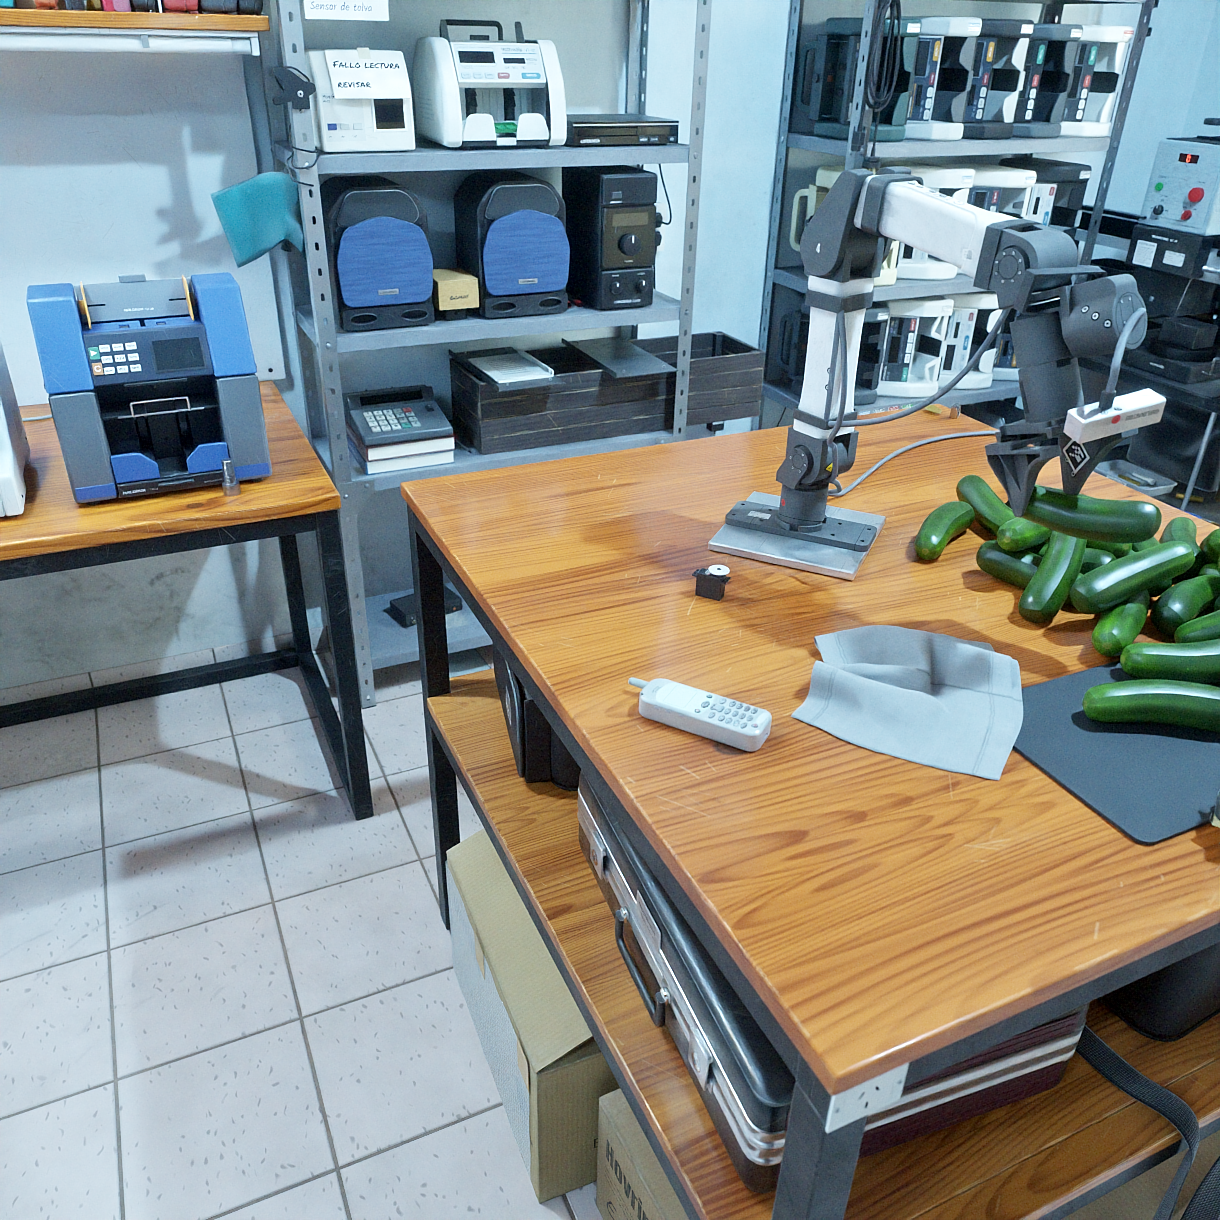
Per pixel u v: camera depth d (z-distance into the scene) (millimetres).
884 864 861
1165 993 1105
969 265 1049
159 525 1753
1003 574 1290
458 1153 1587
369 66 1991
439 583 1616
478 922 1596
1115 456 3191
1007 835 896
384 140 2046
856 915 810
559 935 1264
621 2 2412
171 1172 1551
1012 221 1029
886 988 749
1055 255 1001
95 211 2139
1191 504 2871
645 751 989
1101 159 3242
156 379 1750
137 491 1807
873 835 892
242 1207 1509
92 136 2078
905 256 2761
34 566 1708
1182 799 937
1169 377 2739
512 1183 1548
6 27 1733
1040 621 1210
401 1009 1817
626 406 2580
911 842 885
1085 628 1215
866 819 910
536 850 1393
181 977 1867
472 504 1491
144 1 1798
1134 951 794
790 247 2909
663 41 2495
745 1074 941
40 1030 1763
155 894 2042
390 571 2840
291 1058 1726
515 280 2287
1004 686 1083
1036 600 1199
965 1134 1046
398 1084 1688
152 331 1742
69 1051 1728
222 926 1974
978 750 992
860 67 2397
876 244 1201
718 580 1239
